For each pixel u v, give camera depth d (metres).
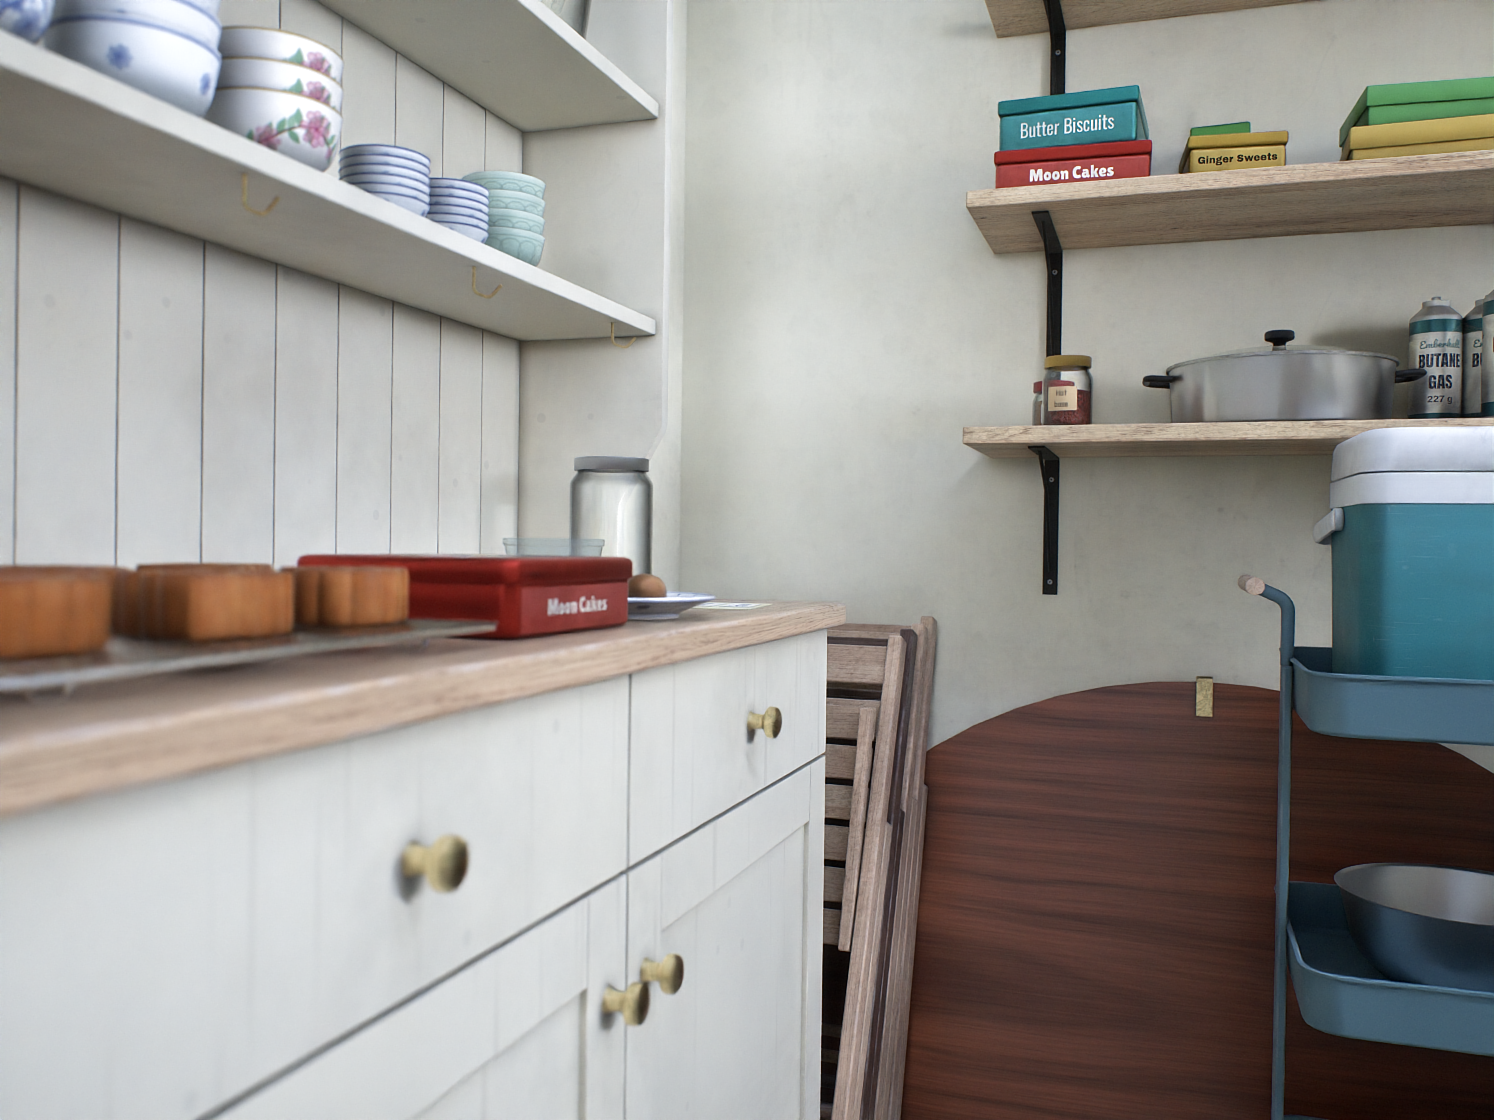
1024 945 1.944
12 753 0.431
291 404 1.227
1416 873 1.595
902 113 2.105
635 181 1.600
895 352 2.111
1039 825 1.962
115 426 1.022
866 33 2.125
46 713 0.496
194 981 0.540
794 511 2.172
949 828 2.007
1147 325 1.975
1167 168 1.964
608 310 1.456
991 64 2.055
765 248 2.188
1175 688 1.924
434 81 1.454
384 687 0.636
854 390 2.135
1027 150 1.777
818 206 2.155
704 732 1.133
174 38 0.838
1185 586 1.958
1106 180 1.705
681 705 1.079
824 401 2.153
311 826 0.613
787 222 2.174
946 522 2.083
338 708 0.601
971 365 2.068
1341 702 1.332
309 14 1.242
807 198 2.162
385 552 1.378
